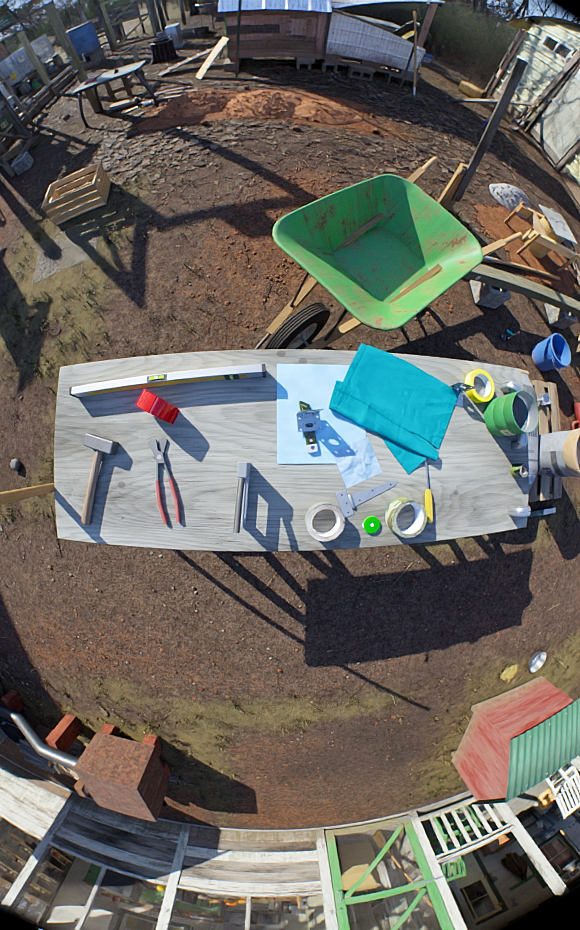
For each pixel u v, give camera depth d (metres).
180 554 1.594
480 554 1.595
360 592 1.588
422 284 1.218
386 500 0.847
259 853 1.152
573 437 1.094
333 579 1.594
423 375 0.857
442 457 0.851
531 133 1.714
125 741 1.389
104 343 1.624
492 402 0.821
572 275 1.673
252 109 1.667
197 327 1.640
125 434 0.853
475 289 1.607
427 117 1.754
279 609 1.584
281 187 1.683
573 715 0.899
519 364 1.638
